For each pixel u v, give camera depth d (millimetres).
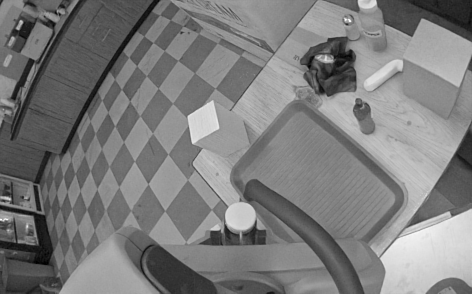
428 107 522
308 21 776
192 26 2363
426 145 514
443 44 386
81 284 74
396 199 524
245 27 1233
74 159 3049
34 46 2404
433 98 468
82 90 2929
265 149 743
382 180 553
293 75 757
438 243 486
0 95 2647
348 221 573
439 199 1015
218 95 1933
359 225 557
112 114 2727
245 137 770
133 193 2182
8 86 2680
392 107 581
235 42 1788
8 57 2471
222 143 730
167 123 2158
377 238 511
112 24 2695
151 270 75
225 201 771
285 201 76
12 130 2515
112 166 2467
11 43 2107
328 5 750
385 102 594
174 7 2673
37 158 3571
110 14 2602
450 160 472
